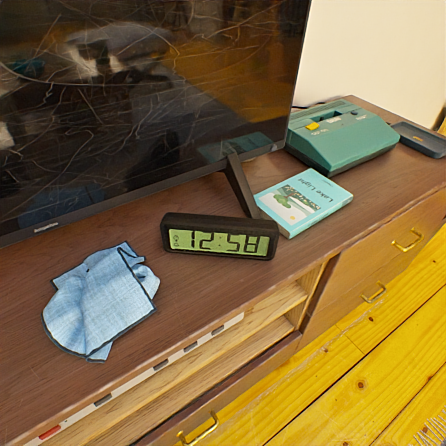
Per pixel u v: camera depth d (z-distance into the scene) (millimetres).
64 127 363
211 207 580
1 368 359
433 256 1251
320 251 511
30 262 472
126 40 345
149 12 341
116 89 371
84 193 430
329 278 584
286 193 590
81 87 348
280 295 637
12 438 310
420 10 1005
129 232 526
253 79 479
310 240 528
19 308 415
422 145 746
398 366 924
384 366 922
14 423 320
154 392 495
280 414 821
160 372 518
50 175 387
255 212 555
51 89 332
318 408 834
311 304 664
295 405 838
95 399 351
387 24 953
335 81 974
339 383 883
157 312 420
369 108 940
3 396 338
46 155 370
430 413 834
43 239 507
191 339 401
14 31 287
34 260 475
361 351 954
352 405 842
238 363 674
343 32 867
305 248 514
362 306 1071
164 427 589
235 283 459
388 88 1176
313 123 701
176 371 520
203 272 471
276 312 608
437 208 764
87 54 332
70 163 393
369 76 1060
